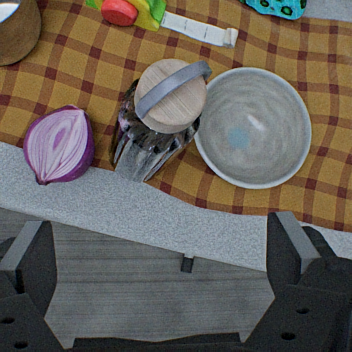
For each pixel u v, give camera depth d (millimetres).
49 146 516
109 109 581
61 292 1384
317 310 93
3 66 565
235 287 1472
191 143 590
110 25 595
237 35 611
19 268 127
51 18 584
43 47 578
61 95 573
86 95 578
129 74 591
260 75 546
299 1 573
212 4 623
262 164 571
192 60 607
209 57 611
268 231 163
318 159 617
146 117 370
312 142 618
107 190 568
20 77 568
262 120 584
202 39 610
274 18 635
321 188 611
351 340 118
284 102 559
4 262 131
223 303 1459
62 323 1372
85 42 587
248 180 536
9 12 573
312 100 628
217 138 576
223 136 579
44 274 150
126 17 557
